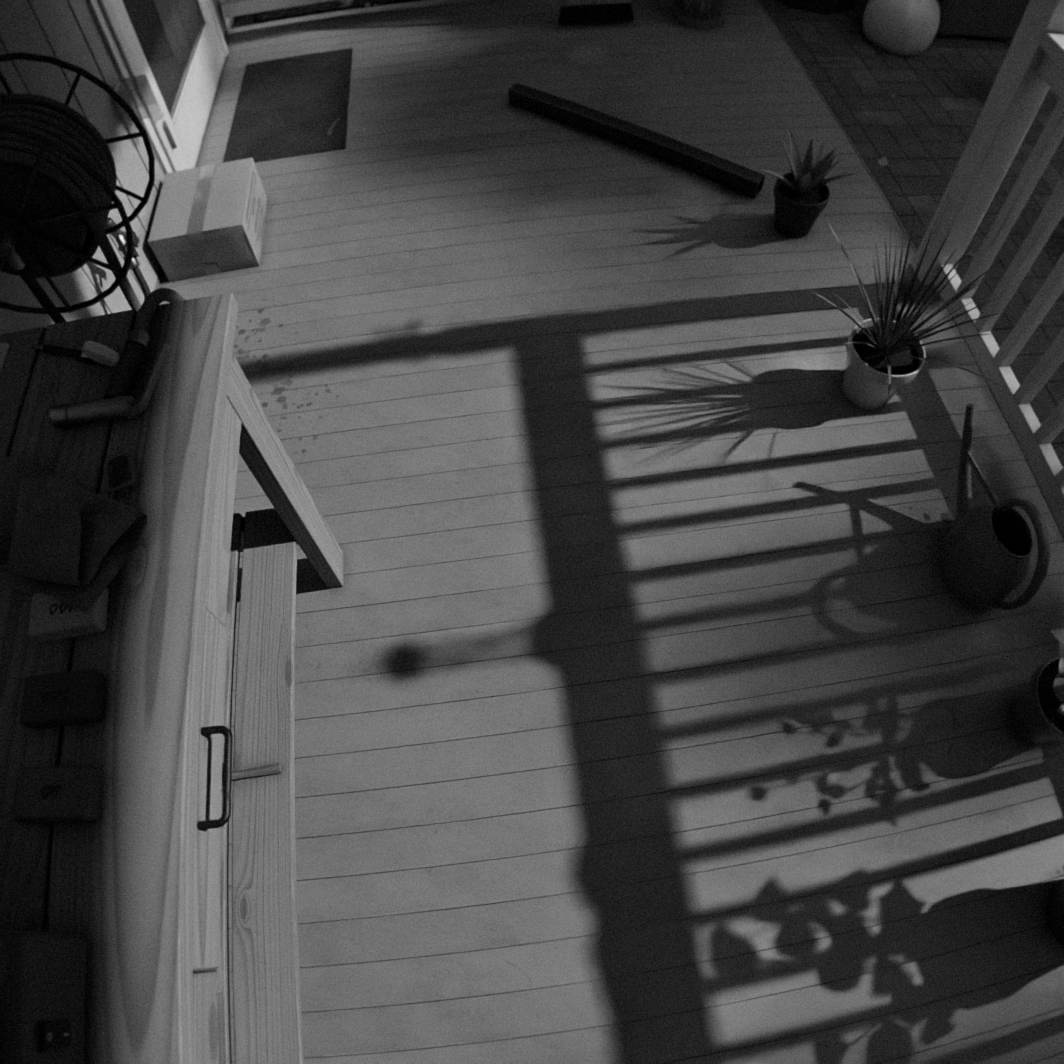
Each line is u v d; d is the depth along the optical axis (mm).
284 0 2884
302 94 2702
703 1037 1267
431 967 1331
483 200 2354
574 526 1779
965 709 1552
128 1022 618
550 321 2092
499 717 1564
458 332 2076
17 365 1009
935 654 1614
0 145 1019
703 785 1492
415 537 1769
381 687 1596
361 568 1732
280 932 1149
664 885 1400
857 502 1803
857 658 1614
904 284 2155
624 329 2075
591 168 2430
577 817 1465
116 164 1931
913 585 1695
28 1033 520
